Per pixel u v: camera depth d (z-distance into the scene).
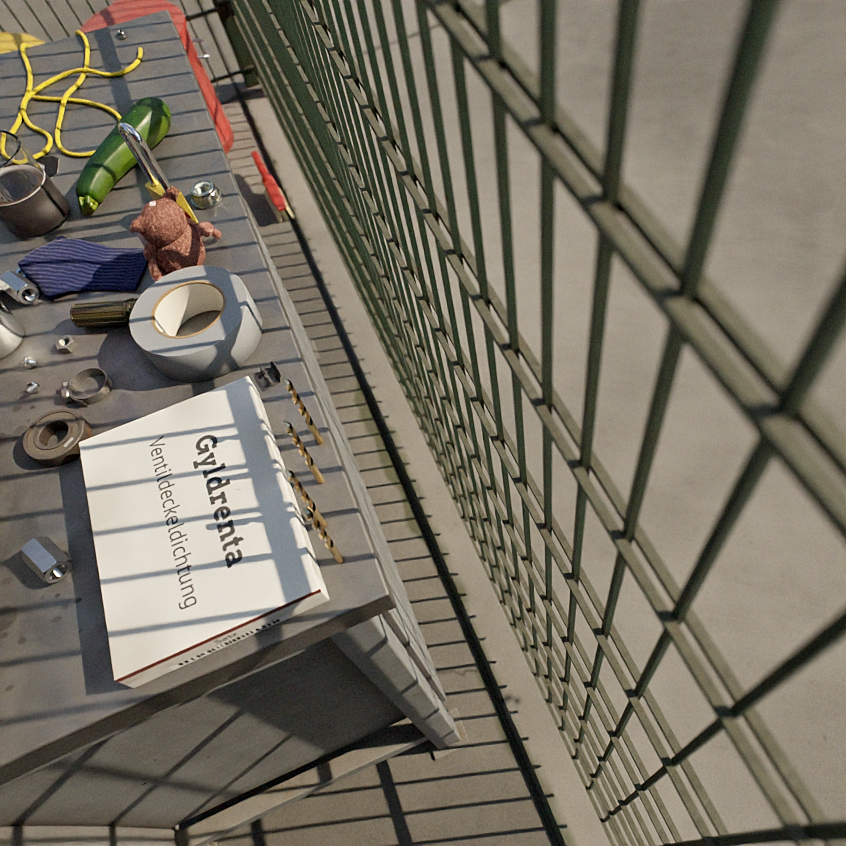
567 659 0.827
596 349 0.323
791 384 0.189
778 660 1.349
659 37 2.396
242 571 0.612
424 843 1.270
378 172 0.745
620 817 1.016
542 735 1.334
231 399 0.712
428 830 1.279
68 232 0.928
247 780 1.164
